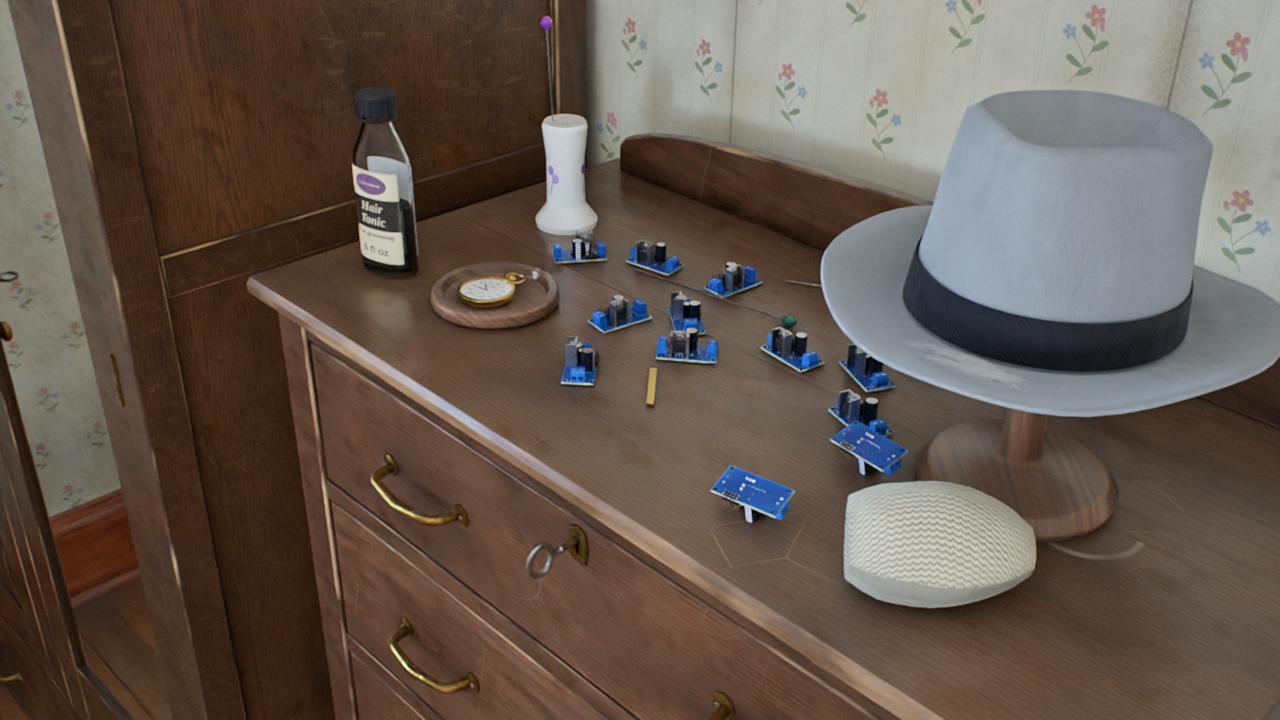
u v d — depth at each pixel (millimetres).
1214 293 836
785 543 819
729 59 1327
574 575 945
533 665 1039
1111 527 839
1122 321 722
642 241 1172
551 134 1202
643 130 1460
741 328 1075
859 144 1240
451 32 1319
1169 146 758
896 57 1176
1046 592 780
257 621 1426
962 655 731
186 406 1249
